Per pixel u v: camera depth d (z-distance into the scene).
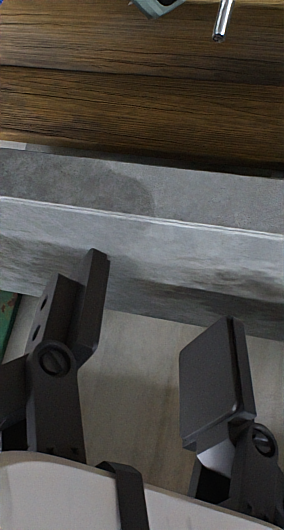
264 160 0.455
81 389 0.467
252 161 0.460
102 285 0.141
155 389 0.462
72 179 0.237
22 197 0.238
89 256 0.150
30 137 0.510
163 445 0.442
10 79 0.535
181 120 0.482
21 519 0.085
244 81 0.486
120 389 0.467
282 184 0.219
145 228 0.235
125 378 0.470
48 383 0.114
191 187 0.226
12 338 0.467
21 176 0.243
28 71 0.535
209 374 0.162
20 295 0.473
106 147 0.494
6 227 0.281
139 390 0.464
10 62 0.539
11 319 0.462
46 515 0.088
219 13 0.304
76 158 0.241
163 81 0.501
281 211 0.215
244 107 0.476
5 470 0.090
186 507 0.106
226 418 0.148
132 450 0.448
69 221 0.248
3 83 0.535
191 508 0.107
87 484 0.097
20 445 0.124
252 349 0.428
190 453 0.424
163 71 0.498
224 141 0.467
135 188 0.230
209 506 0.112
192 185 0.226
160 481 0.431
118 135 0.489
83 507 0.093
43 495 0.090
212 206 0.221
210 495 0.147
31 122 0.511
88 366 0.474
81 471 0.098
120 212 0.227
